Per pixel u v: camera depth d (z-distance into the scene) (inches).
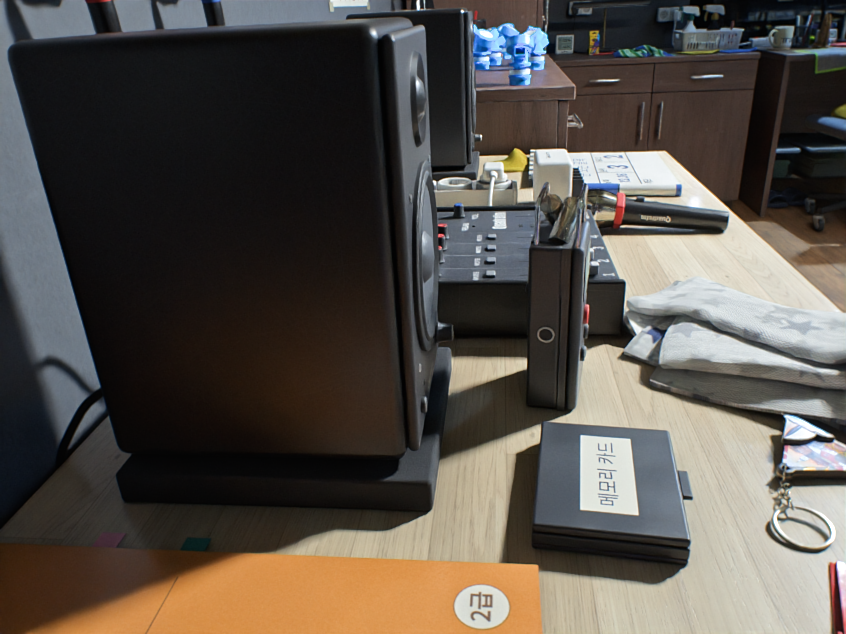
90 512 16.10
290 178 12.94
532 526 14.14
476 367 21.62
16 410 18.82
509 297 22.63
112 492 16.75
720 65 120.03
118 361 15.11
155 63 12.30
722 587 13.18
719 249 30.39
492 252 25.59
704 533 14.52
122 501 16.41
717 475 16.23
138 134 12.89
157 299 14.35
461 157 42.94
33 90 12.74
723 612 12.65
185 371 15.04
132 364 15.11
